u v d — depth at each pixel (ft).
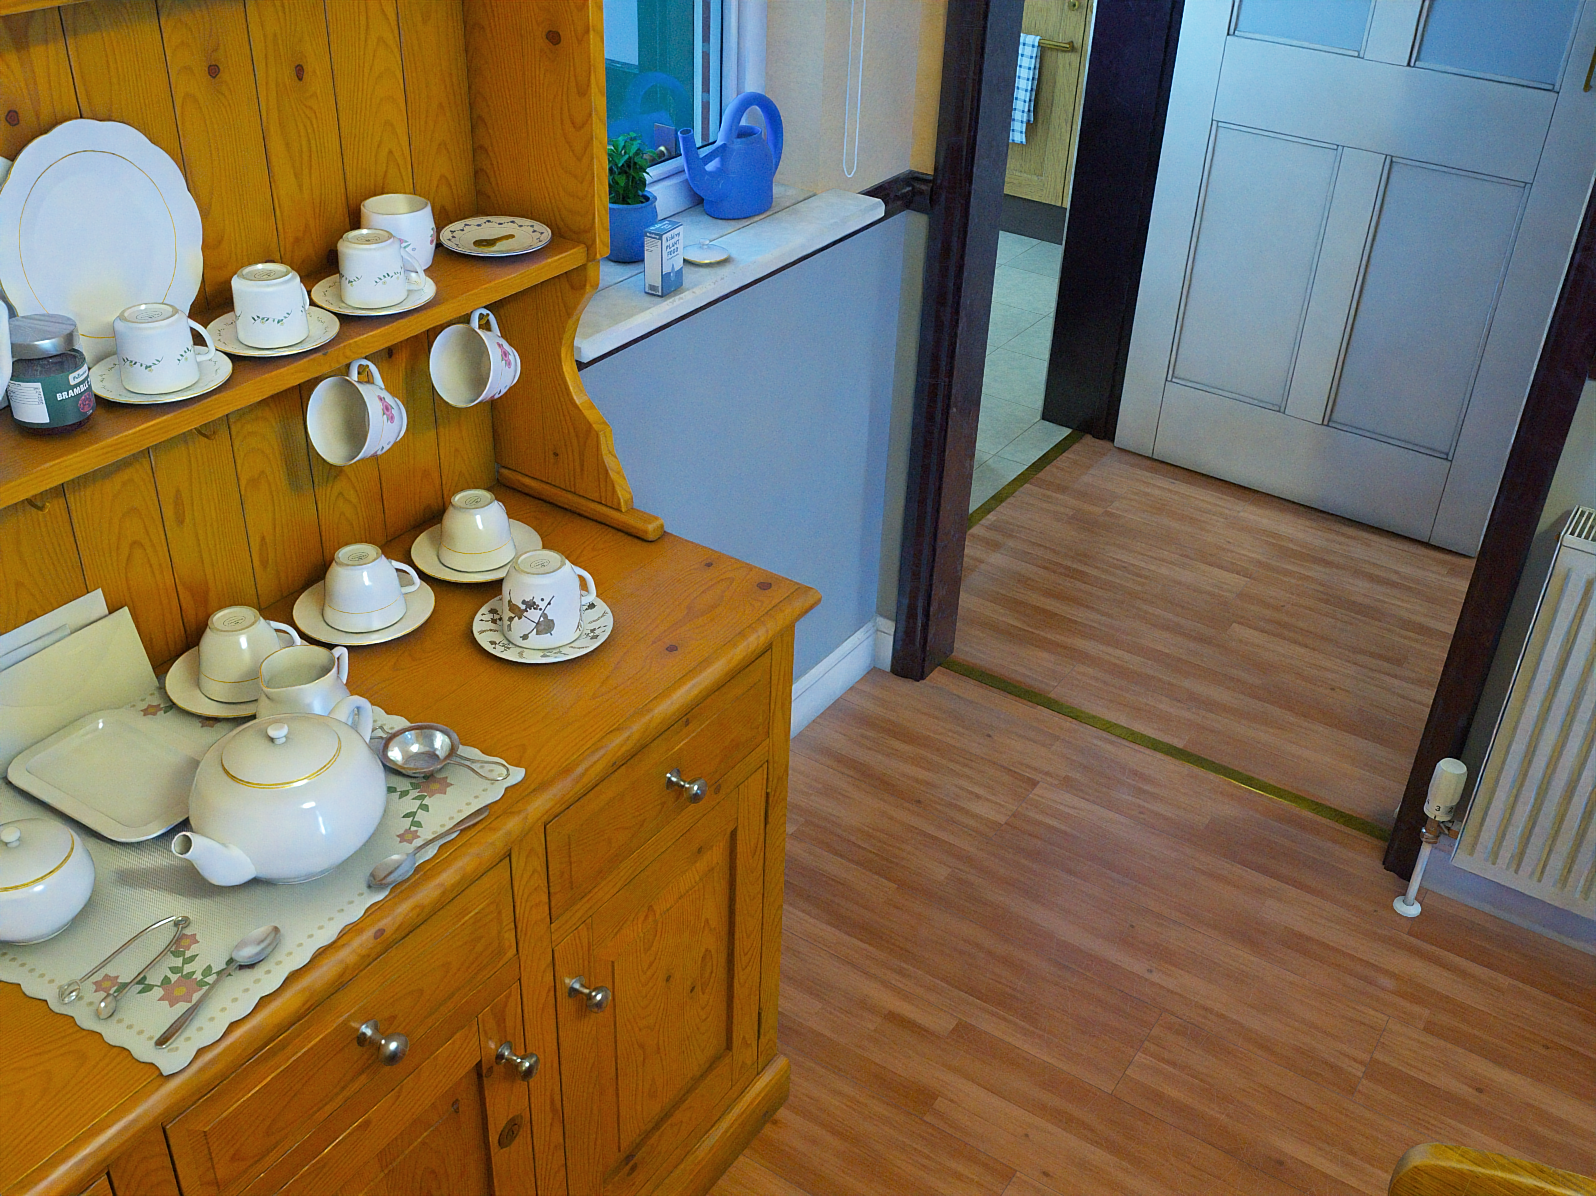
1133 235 12.239
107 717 4.831
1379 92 10.697
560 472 6.081
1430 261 11.016
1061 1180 6.927
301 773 4.160
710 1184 6.793
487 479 6.256
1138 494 12.397
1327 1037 7.694
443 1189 5.052
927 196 8.508
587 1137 5.775
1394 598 11.220
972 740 9.604
